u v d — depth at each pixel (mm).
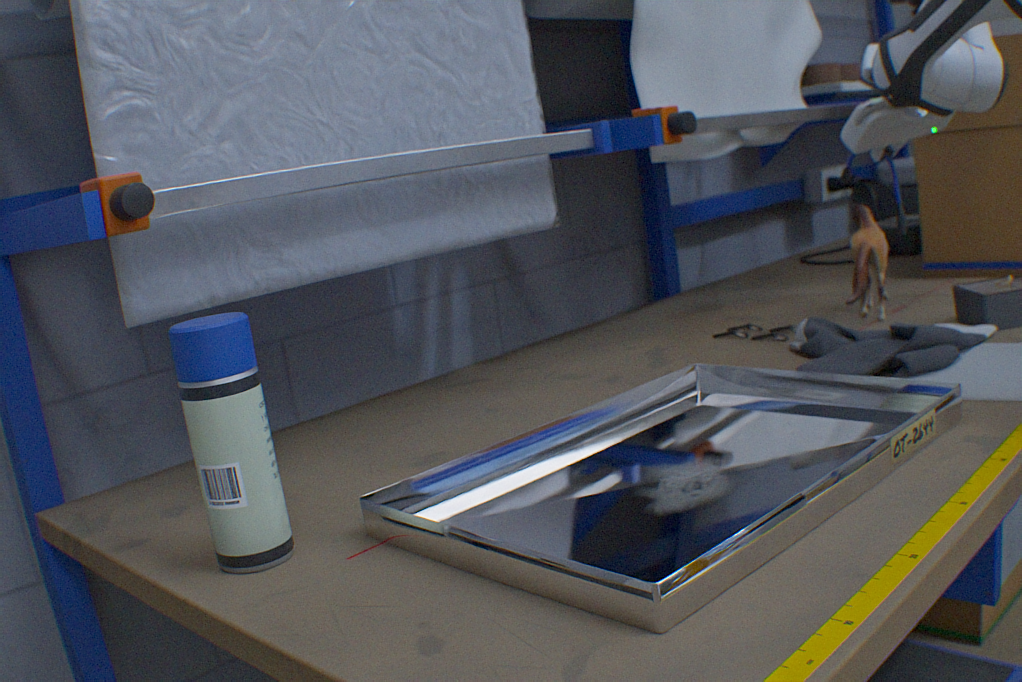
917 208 2313
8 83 1008
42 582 1060
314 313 1328
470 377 1362
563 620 614
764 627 563
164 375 1171
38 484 999
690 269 1954
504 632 609
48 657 1064
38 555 1028
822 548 656
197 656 1210
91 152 1088
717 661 534
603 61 1741
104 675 1055
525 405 1167
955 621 1636
